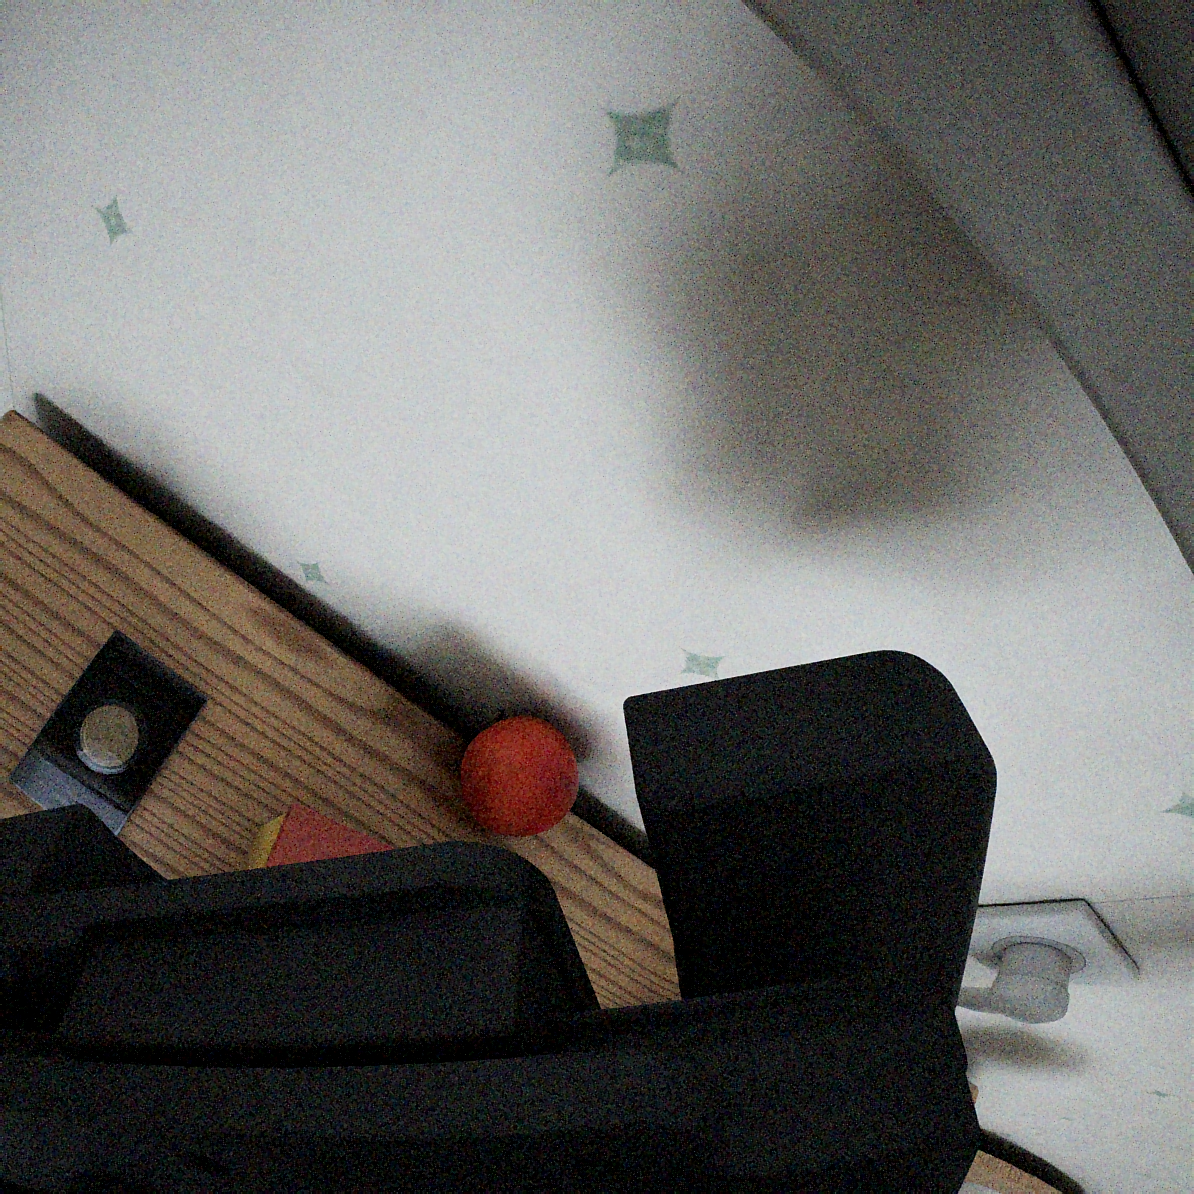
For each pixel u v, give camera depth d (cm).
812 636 25.0
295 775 35.8
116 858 6.3
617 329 18.4
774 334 16.6
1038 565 18.2
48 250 23.2
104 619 32.6
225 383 26.6
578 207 15.8
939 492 18.0
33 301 26.2
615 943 42.3
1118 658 19.0
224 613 35.5
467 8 12.2
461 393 22.6
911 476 18.1
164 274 22.5
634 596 27.5
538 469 24.1
